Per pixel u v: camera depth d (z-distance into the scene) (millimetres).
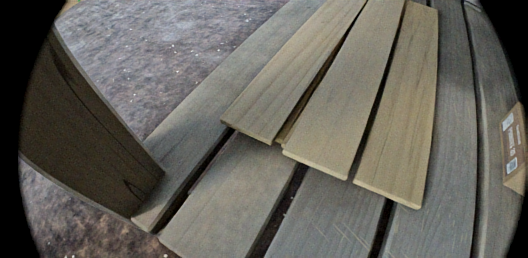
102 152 164
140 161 205
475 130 270
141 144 199
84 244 406
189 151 260
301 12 431
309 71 304
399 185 223
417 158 239
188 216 219
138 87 648
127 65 711
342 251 199
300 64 313
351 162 228
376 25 372
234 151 259
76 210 445
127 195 205
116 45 787
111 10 975
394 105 281
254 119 261
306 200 226
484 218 210
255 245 207
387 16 392
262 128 253
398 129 260
